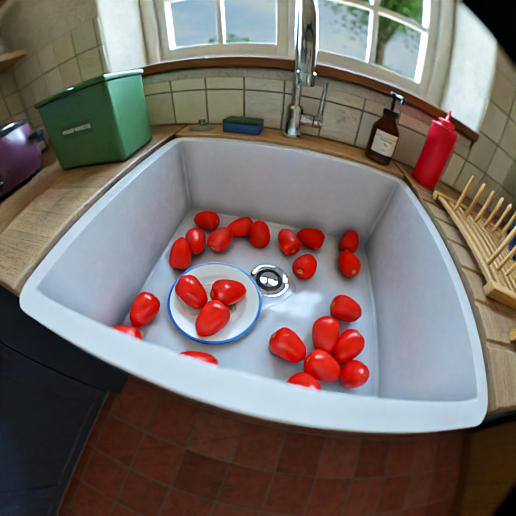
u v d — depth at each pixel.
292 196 0.492
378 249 0.420
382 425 0.106
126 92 0.311
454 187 0.323
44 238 0.258
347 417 0.117
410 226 0.293
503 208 0.223
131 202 0.368
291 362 0.352
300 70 0.173
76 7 0.241
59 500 0.469
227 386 0.145
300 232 0.501
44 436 0.470
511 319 0.099
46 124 0.318
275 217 0.560
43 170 0.469
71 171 0.409
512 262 0.139
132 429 0.823
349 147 0.416
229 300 0.399
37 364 0.455
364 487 0.513
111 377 0.837
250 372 0.349
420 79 0.275
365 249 0.493
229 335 0.379
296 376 0.302
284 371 0.343
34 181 0.425
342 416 0.119
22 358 0.406
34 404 0.445
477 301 0.138
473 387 0.093
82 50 0.372
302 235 0.494
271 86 0.389
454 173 0.298
